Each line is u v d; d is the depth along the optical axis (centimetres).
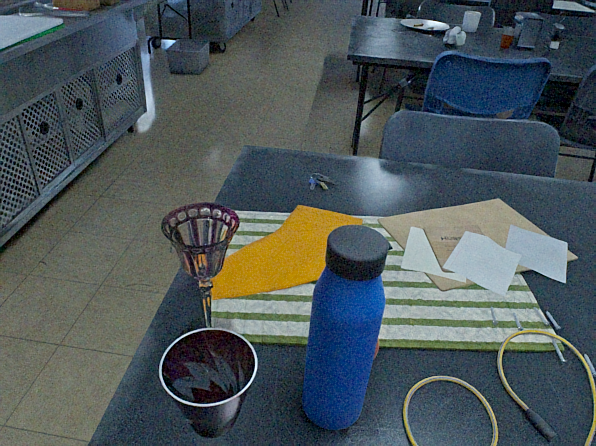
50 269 183.9
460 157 120.4
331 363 47.0
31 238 199.7
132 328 161.1
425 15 273.4
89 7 173.0
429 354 63.4
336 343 45.2
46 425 129.5
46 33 141.7
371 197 97.2
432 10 272.6
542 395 58.6
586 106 185.2
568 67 196.0
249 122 317.0
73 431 128.6
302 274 74.0
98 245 198.2
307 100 358.6
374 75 422.6
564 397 58.5
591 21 259.8
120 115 270.2
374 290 43.1
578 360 63.6
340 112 341.2
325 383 48.9
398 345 63.9
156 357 60.7
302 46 496.7
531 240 86.5
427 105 189.6
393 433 53.4
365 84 227.4
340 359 46.3
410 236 84.9
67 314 164.7
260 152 112.0
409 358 62.7
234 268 73.0
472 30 242.6
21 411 132.6
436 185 103.0
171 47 399.2
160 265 189.5
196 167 260.2
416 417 55.3
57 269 184.1
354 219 88.8
